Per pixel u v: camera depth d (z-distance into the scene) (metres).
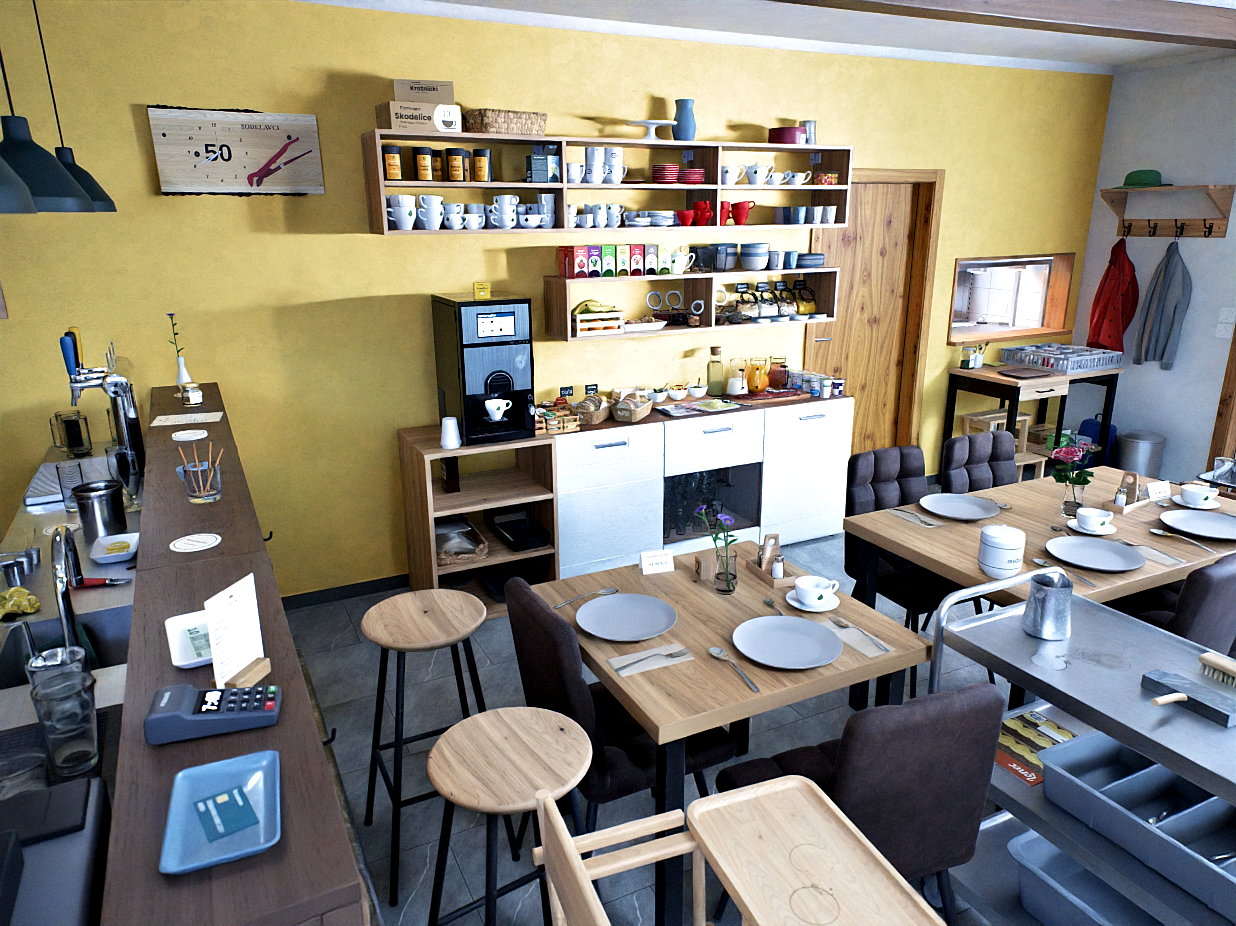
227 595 1.281
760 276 4.806
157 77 3.334
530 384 3.737
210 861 0.946
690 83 4.329
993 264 5.814
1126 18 3.748
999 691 1.733
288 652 1.419
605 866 1.441
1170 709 1.784
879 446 5.699
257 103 3.501
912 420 5.604
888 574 3.268
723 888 2.385
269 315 3.711
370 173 3.628
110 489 2.481
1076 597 2.263
